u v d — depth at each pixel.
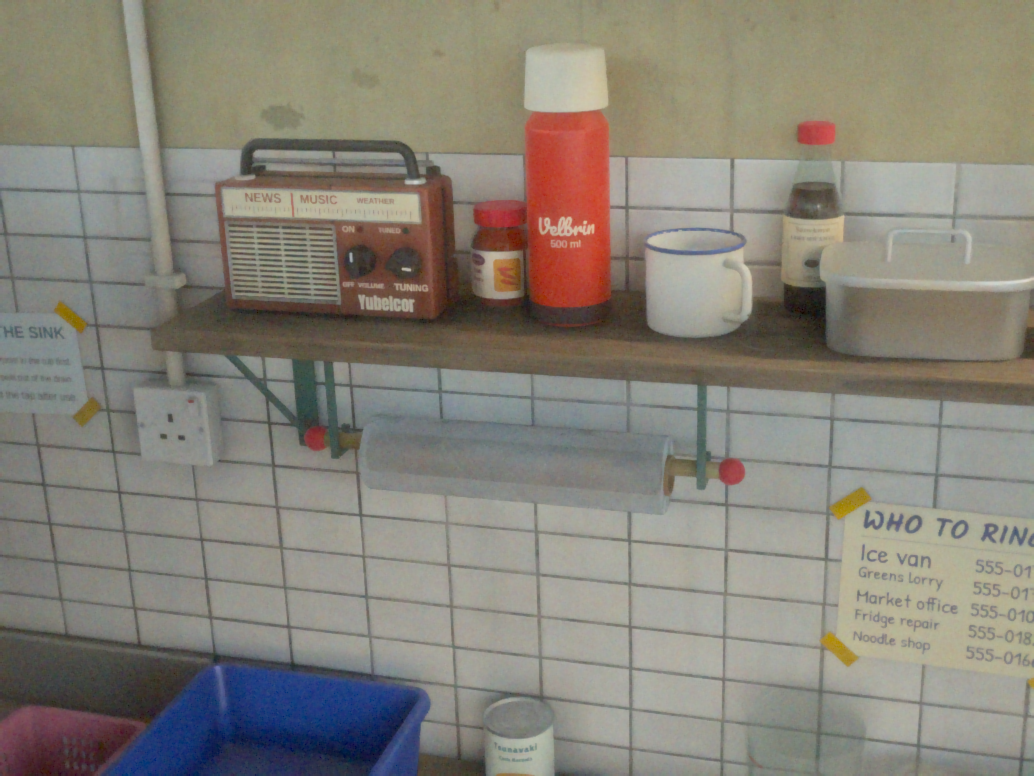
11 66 1.500
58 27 1.470
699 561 1.459
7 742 1.575
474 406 1.475
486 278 1.313
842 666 1.452
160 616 1.682
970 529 1.366
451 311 1.330
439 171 1.304
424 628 1.582
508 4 1.329
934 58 1.239
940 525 1.373
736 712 1.504
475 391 1.469
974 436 1.337
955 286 1.122
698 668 1.500
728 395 1.393
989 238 1.275
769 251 1.335
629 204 1.359
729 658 1.486
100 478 1.641
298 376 1.513
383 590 1.581
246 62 1.423
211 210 1.488
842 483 1.389
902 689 1.441
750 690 1.491
